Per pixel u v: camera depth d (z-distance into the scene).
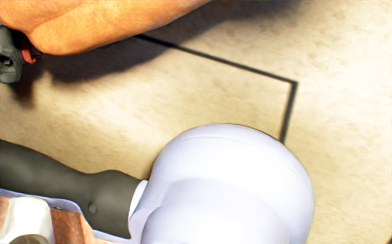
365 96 0.319
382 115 0.326
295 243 0.355
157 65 0.359
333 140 0.360
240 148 0.333
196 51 0.336
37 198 0.217
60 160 0.516
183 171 0.340
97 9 0.247
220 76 0.347
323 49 0.301
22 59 0.340
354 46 0.292
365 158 0.363
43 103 0.444
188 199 0.325
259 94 0.348
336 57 0.302
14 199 0.218
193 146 0.340
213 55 0.334
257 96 0.350
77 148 0.486
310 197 0.347
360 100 0.322
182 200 0.326
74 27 0.262
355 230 0.439
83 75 0.395
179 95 0.376
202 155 0.336
